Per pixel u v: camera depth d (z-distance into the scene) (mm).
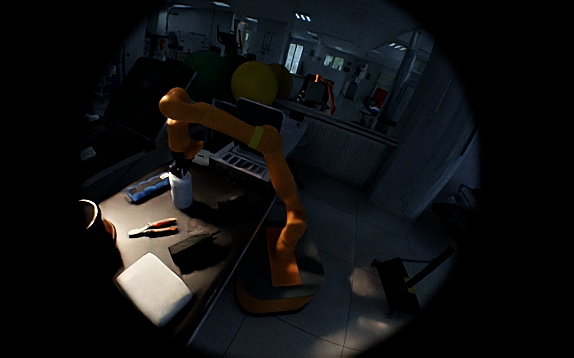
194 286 562
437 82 1354
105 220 626
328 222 1689
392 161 1817
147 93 1315
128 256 567
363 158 2018
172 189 746
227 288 1019
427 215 2115
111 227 613
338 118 2007
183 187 744
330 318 995
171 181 721
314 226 1607
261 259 932
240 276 831
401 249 1596
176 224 739
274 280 845
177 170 672
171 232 702
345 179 2324
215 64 1726
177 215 778
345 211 1880
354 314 1037
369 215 1917
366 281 1255
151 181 850
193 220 779
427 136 1560
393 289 1109
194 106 494
